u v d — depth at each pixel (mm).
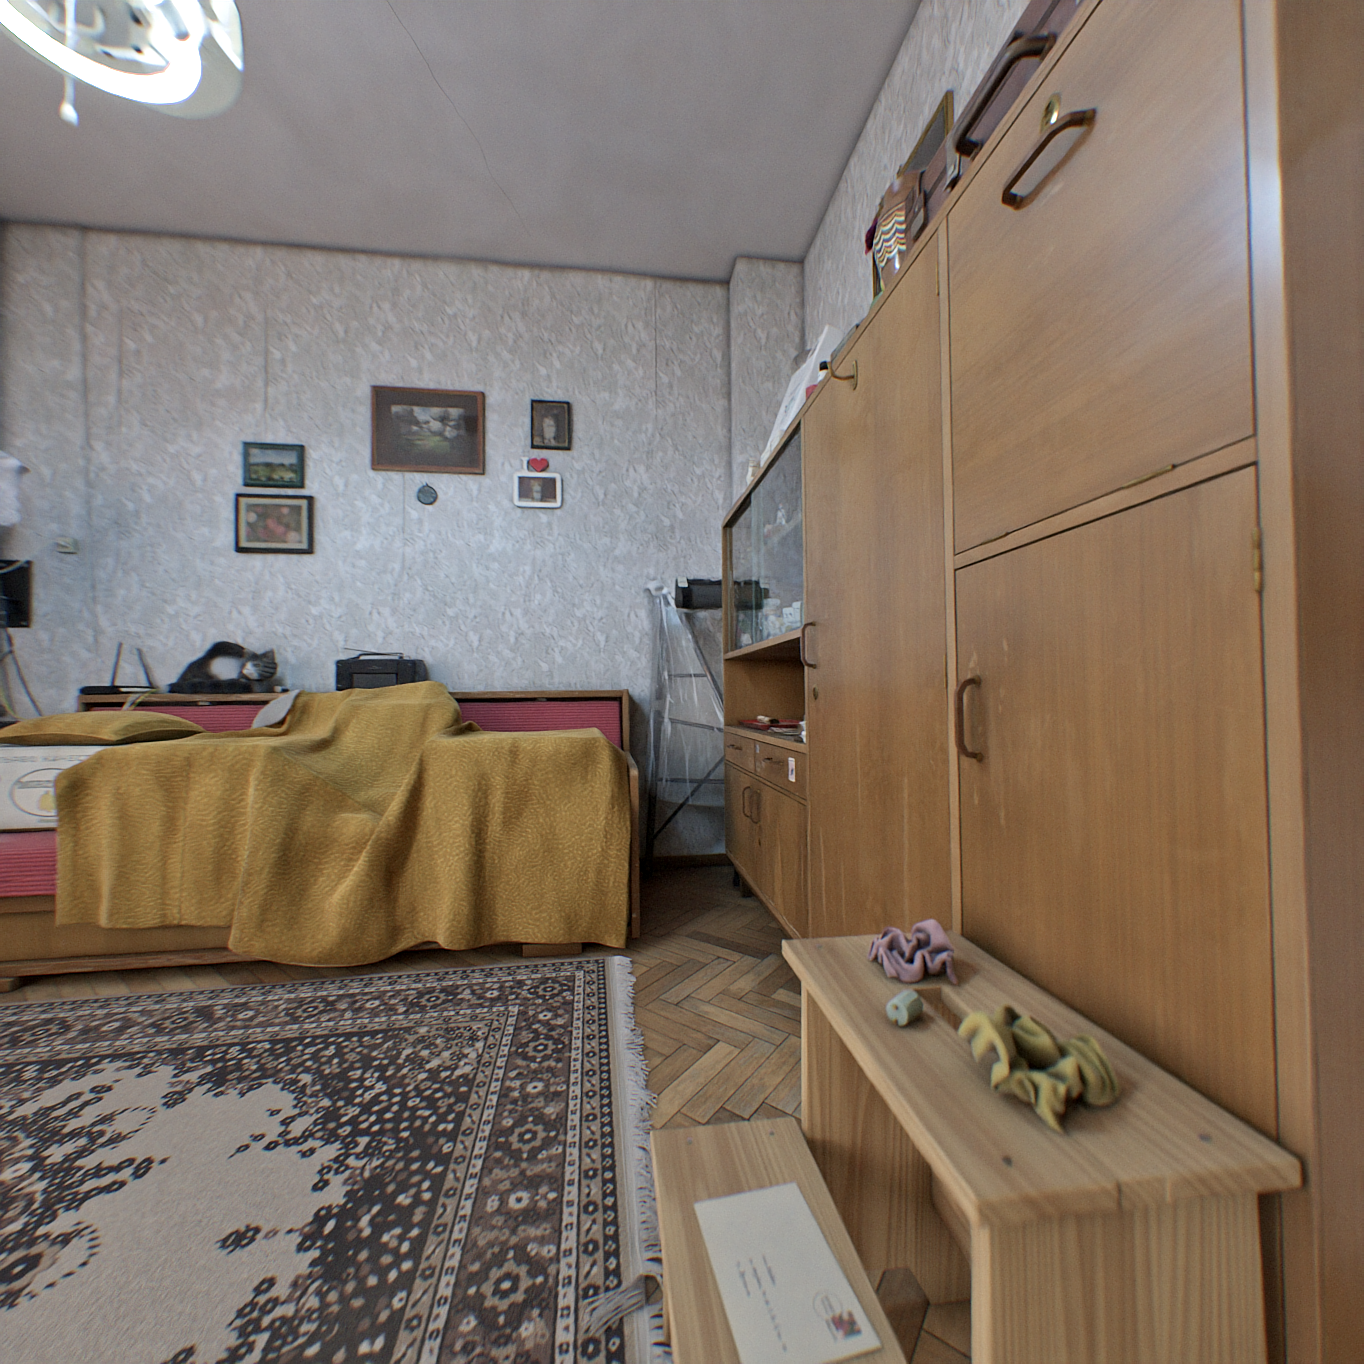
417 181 2073
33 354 2228
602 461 2511
